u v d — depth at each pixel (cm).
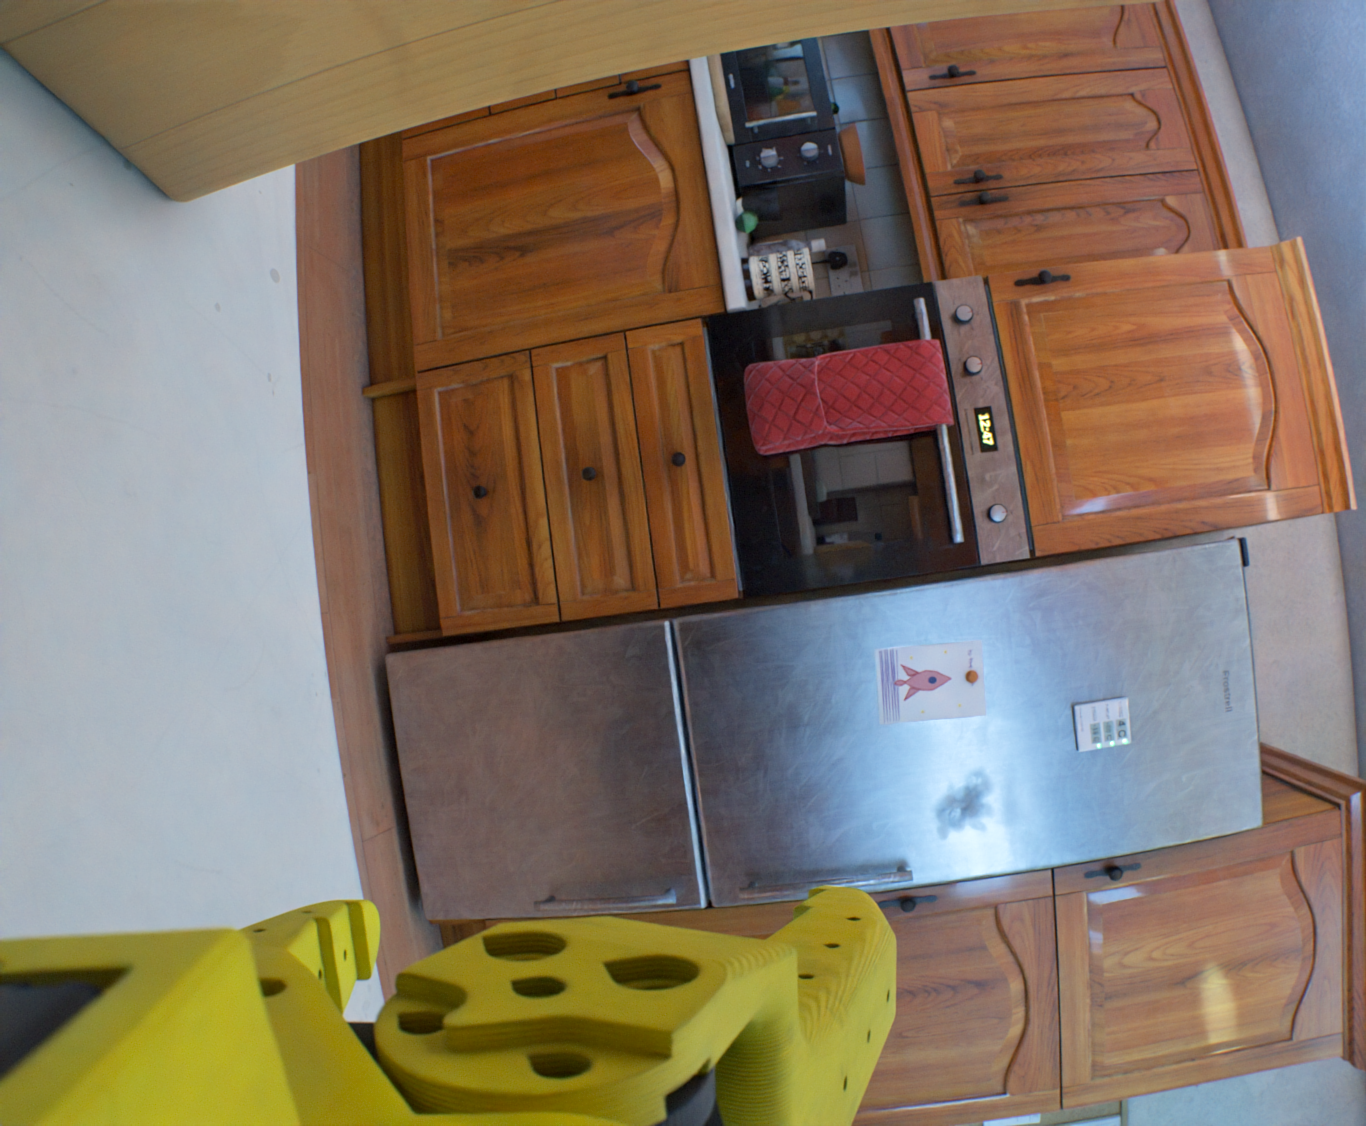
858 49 252.0
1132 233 207.4
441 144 208.2
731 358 195.0
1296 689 226.9
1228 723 168.6
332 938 10.8
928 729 178.8
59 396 14.8
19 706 13.1
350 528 199.0
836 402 183.7
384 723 201.5
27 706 13.3
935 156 215.8
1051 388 184.4
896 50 218.1
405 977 5.4
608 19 15.3
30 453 14.0
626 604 197.0
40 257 14.5
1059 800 173.9
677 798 186.4
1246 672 168.3
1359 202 185.3
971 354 186.9
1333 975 168.1
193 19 13.7
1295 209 217.1
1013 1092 179.4
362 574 201.7
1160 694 171.3
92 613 15.2
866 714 180.9
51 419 14.6
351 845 22.9
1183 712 170.3
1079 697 174.1
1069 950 179.1
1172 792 170.0
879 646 180.9
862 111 251.2
